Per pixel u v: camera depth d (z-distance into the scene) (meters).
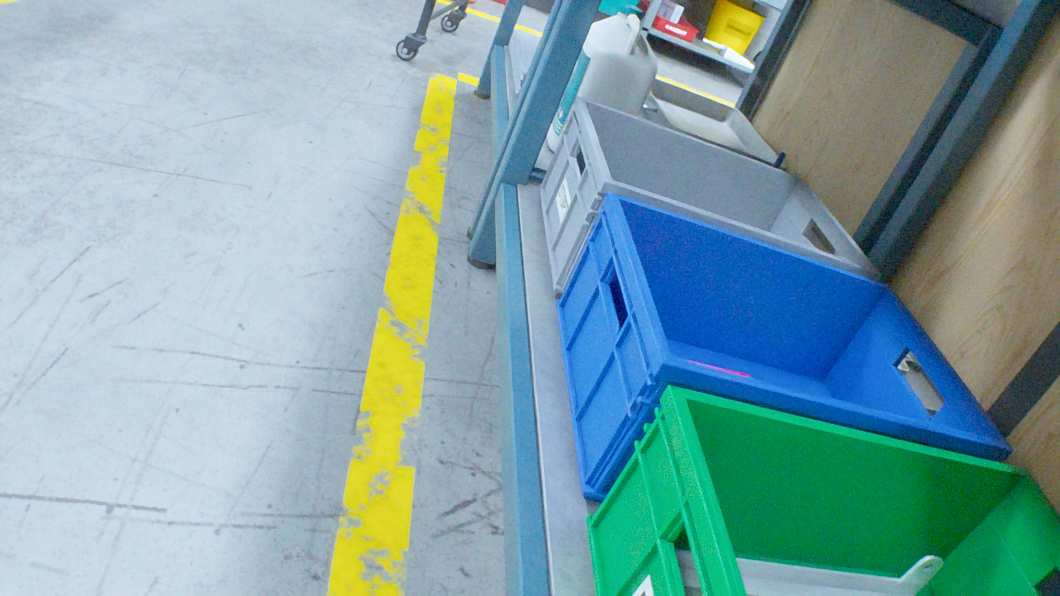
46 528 0.600
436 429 0.905
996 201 1.125
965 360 1.110
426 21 1.976
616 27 1.321
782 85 1.950
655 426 0.544
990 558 0.632
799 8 1.900
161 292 0.919
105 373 0.775
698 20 3.832
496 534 0.801
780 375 0.942
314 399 0.870
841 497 0.612
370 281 1.112
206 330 0.895
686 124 1.896
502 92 1.589
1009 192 1.101
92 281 0.885
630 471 0.568
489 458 0.896
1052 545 0.572
